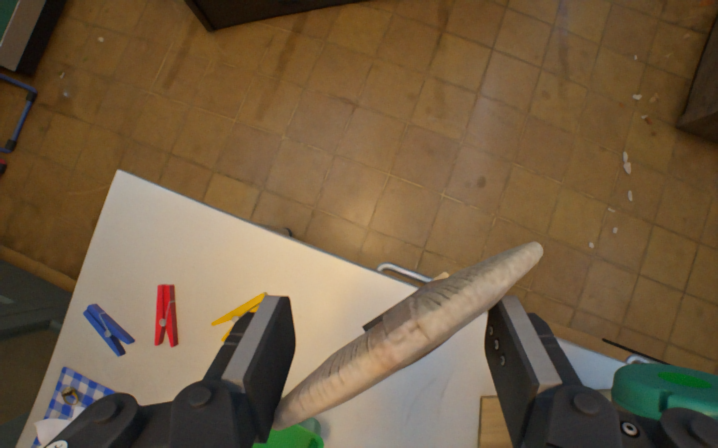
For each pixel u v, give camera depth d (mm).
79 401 416
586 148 1262
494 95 1288
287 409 88
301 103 1314
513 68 1291
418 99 1298
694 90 1222
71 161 1343
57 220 1330
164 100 1339
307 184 1295
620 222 1241
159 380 415
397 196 1280
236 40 1342
